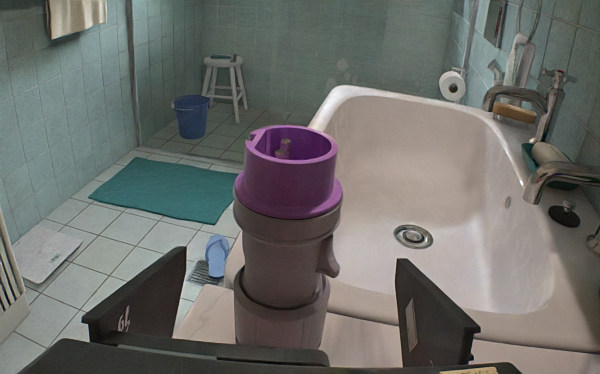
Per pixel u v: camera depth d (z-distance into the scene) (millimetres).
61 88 1712
